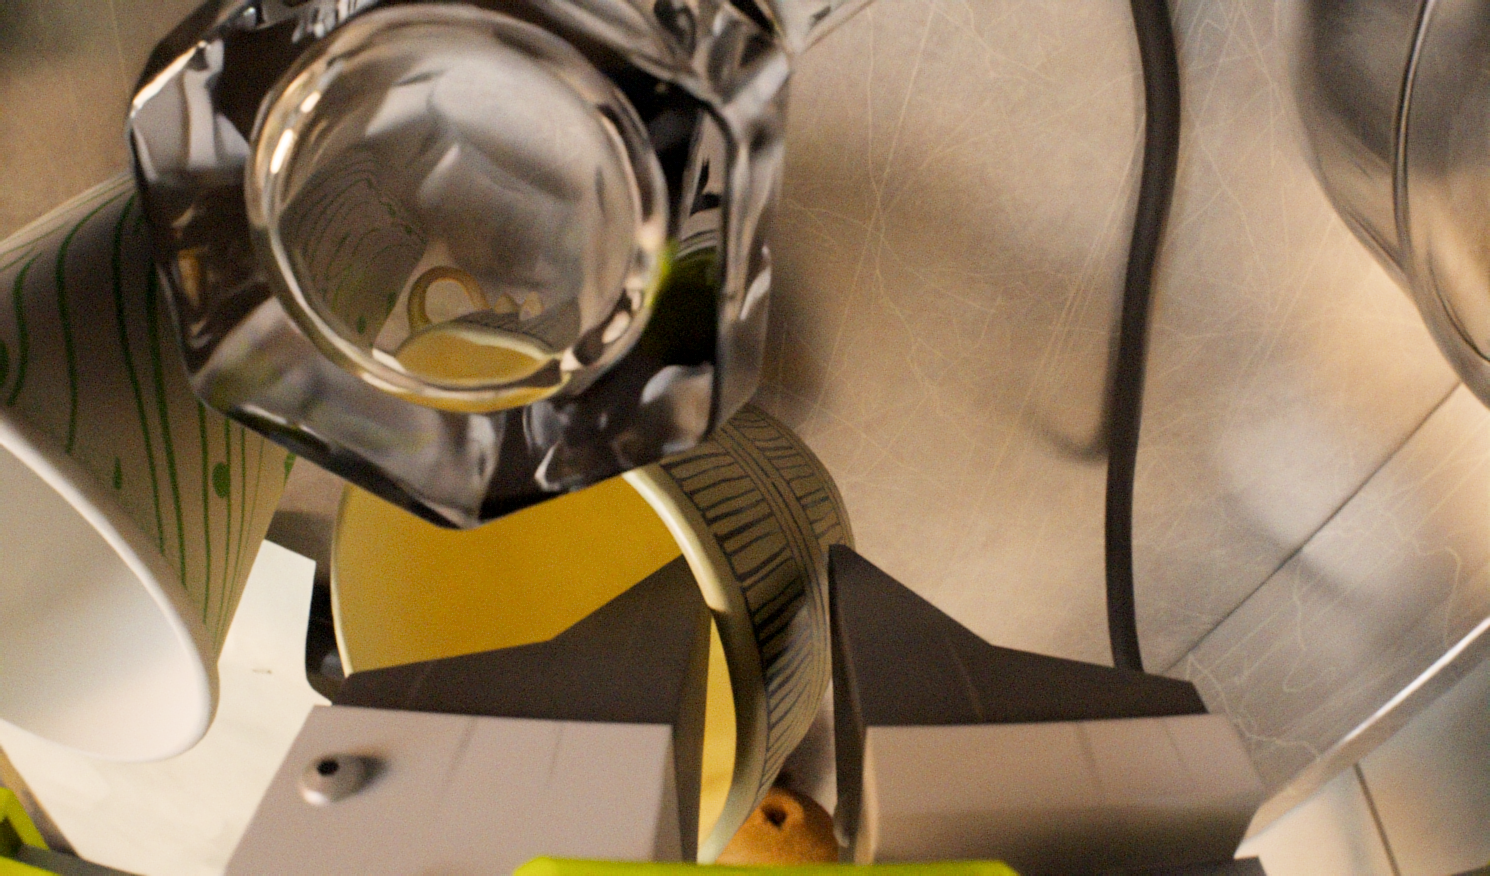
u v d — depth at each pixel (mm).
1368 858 201
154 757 118
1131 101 163
